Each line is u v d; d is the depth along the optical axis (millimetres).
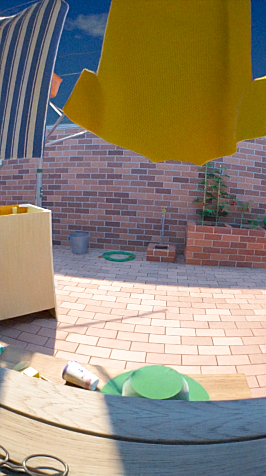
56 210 3713
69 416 275
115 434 256
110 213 3673
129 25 602
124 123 677
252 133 625
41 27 604
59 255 3351
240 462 203
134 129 682
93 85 665
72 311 1957
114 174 3548
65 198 3665
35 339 1510
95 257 3386
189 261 3286
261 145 3315
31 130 694
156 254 3331
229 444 236
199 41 599
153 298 2314
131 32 610
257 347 1566
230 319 1967
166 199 3581
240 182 3458
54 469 179
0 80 659
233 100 686
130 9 584
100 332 1710
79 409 292
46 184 3635
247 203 3516
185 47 611
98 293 2334
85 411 290
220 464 204
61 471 179
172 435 259
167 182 3529
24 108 680
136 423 279
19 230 1500
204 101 666
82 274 2761
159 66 640
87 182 3595
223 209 3559
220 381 716
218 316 2018
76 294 2267
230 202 3530
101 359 1417
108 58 631
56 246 3768
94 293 2326
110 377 722
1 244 1425
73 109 653
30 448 201
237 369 1352
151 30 611
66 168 3566
